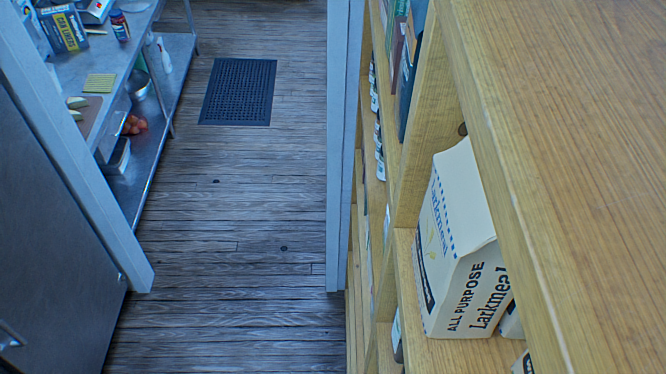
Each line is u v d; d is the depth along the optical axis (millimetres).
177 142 3598
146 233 3057
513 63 357
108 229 2309
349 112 1789
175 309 2727
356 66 1636
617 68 357
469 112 356
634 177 285
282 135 3688
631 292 235
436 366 614
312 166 3483
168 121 3449
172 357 2550
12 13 1574
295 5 4949
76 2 2904
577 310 228
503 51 367
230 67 4207
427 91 551
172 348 2582
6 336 1644
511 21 396
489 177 311
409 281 691
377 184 1268
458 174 533
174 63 3900
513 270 271
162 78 3768
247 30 4618
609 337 219
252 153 3550
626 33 389
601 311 228
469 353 626
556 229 258
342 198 2178
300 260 2956
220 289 2814
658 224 263
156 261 2926
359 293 1816
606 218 264
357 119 1728
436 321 600
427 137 606
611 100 332
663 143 305
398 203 709
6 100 1631
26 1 2757
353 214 2062
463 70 374
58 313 1956
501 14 402
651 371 210
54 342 1929
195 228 3092
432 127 594
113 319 2462
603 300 232
